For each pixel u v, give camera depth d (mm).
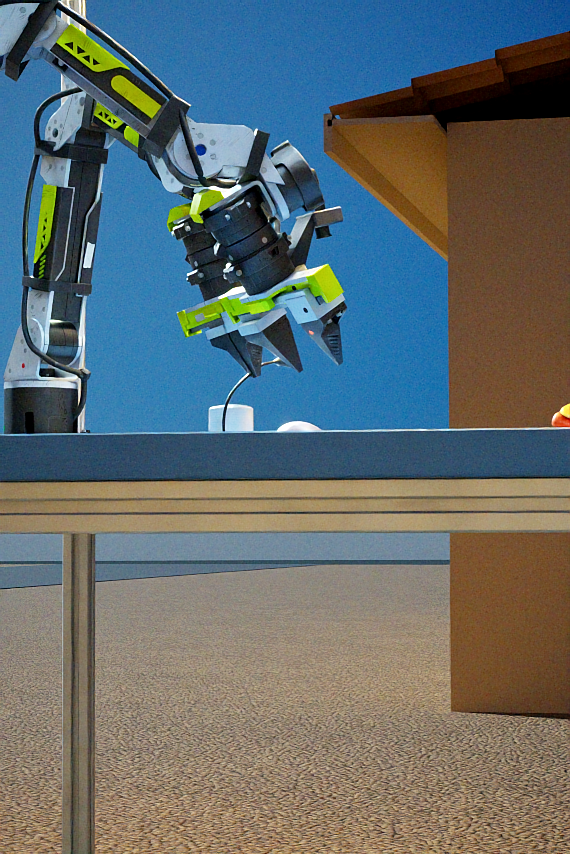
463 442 1474
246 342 2447
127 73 2102
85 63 2096
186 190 2436
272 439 1500
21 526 1543
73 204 2643
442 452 1476
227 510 1523
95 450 1525
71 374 2698
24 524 1542
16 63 2088
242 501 1521
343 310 2114
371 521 1494
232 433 1506
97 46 2098
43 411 2647
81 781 3028
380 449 1485
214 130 2108
